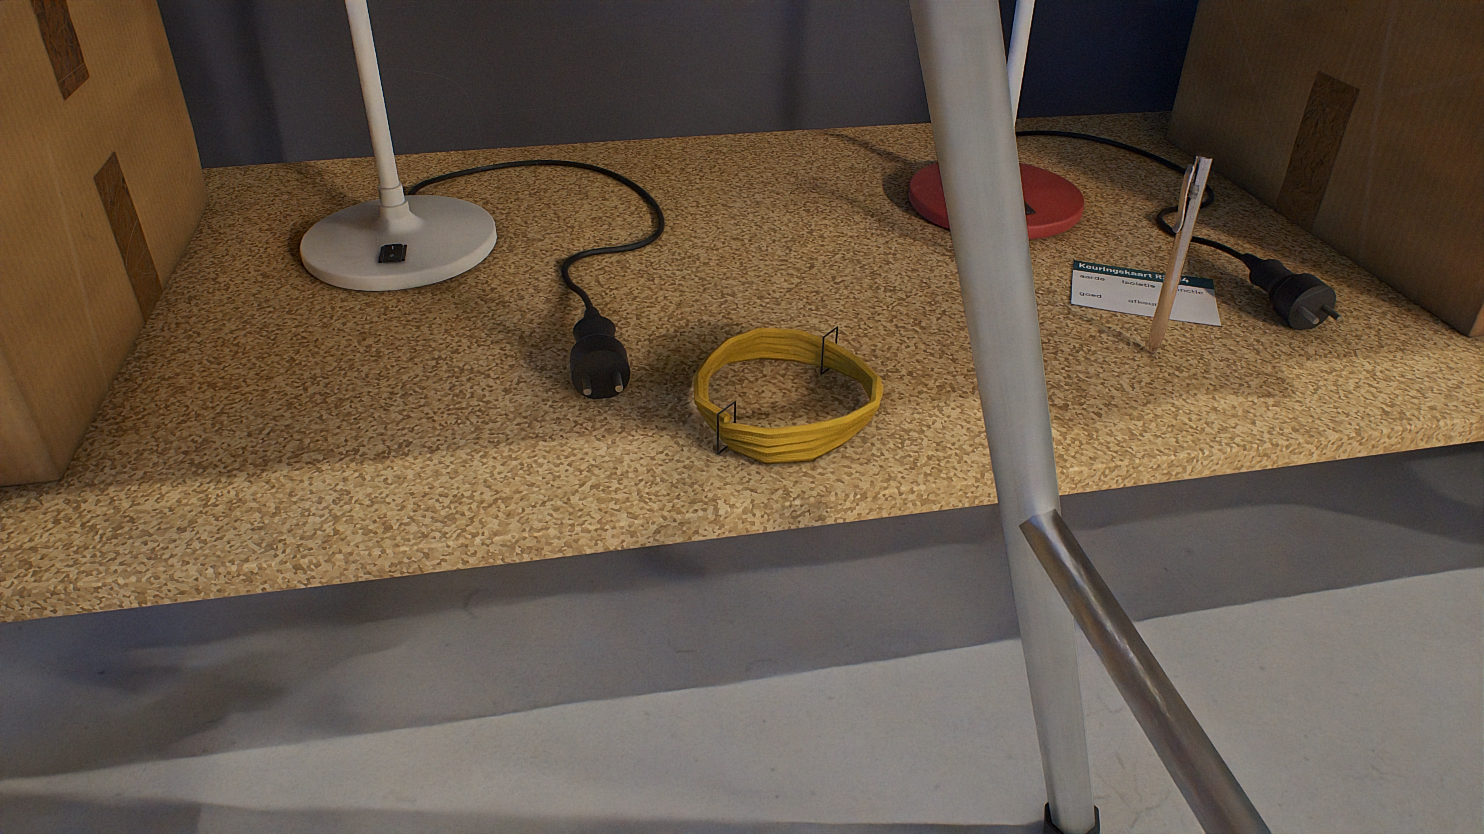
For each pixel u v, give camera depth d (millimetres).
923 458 602
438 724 661
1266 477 880
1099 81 1135
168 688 680
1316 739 657
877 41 1062
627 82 1037
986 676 699
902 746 652
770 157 984
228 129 986
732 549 800
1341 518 837
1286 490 866
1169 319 739
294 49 957
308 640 718
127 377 663
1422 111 736
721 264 801
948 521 830
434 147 1036
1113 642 347
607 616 741
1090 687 692
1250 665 708
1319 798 621
